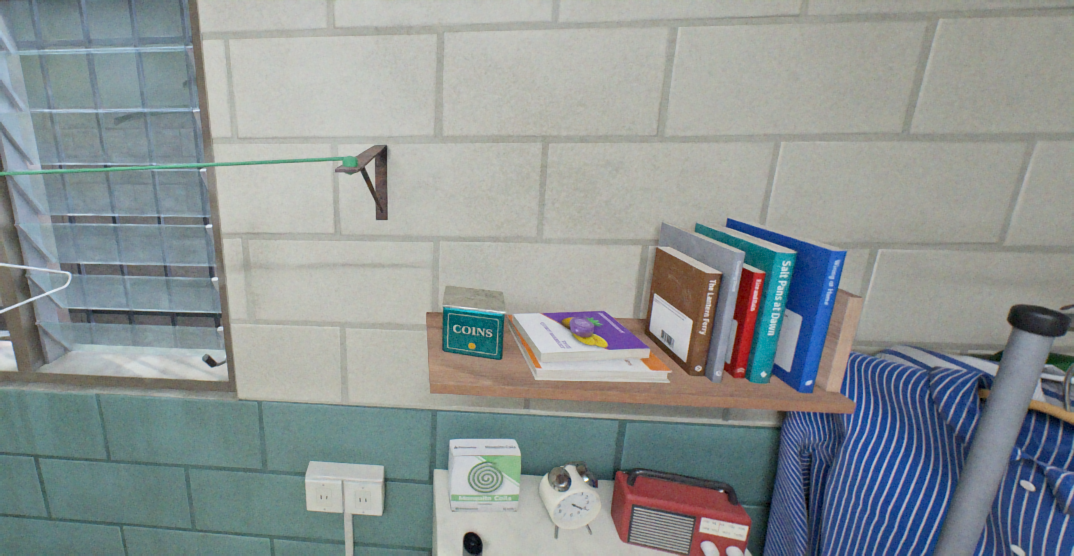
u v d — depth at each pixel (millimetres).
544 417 751
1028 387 392
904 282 643
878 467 552
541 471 775
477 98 639
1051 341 381
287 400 792
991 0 553
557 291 695
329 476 777
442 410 767
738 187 634
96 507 893
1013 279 628
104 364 876
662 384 519
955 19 562
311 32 641
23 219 820
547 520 675
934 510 509
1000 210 609
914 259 634
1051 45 559
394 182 679
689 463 745
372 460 802
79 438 854
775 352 511
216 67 664
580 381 527
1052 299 630
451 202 678
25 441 869
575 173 651
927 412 504
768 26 583
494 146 653
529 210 671
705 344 525
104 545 915
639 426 738
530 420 754
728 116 613
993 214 611
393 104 652
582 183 653
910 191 614
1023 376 393
